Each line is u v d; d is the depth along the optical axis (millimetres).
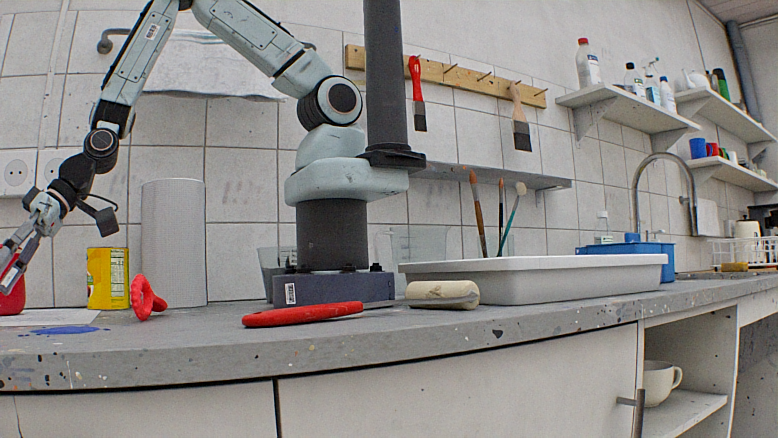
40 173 747
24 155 729
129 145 863
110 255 722
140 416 337
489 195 1270
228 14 605
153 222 755
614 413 601
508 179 1192
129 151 863
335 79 674
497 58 1315
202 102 931
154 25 565
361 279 634
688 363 940
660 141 1656
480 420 487
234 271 961
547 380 534
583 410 567
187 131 917
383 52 613
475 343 459
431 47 1206
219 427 366
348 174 591
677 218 1771
